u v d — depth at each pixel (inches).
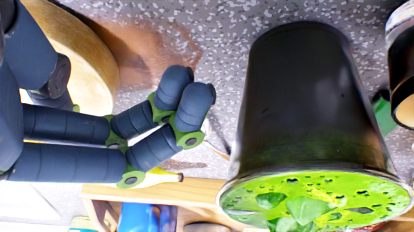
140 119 7.41
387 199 7.00
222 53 9.87
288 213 7.90
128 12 8.85
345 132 6.73
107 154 7.05
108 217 21.25
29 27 5.16
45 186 19.87
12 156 5.28
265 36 8.98
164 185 17.10
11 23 4.99
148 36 9.47
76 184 19.28
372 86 10.65
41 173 6.15
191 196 16.84
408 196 6.88
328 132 6.69
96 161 6.79
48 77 6.26
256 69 8.57
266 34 8.99
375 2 8.12
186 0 8.42
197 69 10.52
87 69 9.03
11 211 24.21
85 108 10.63
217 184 17.16
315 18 8.62
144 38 9.54
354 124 6.92
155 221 17.20
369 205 7.29
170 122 7.30
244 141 7.52
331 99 7.20
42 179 6.25
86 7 8.80
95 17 9.06
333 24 8.74
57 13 8.51
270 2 8.31
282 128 6.98
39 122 6.53
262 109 7.58
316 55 7.98
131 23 9.12
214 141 14.18
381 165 6.56
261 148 6.98
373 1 8.10
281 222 8.08
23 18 4.99
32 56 5.45
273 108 7.40
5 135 4.79
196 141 7.26
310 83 7.47
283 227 8.13
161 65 10.44
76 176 6.58
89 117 7.29
